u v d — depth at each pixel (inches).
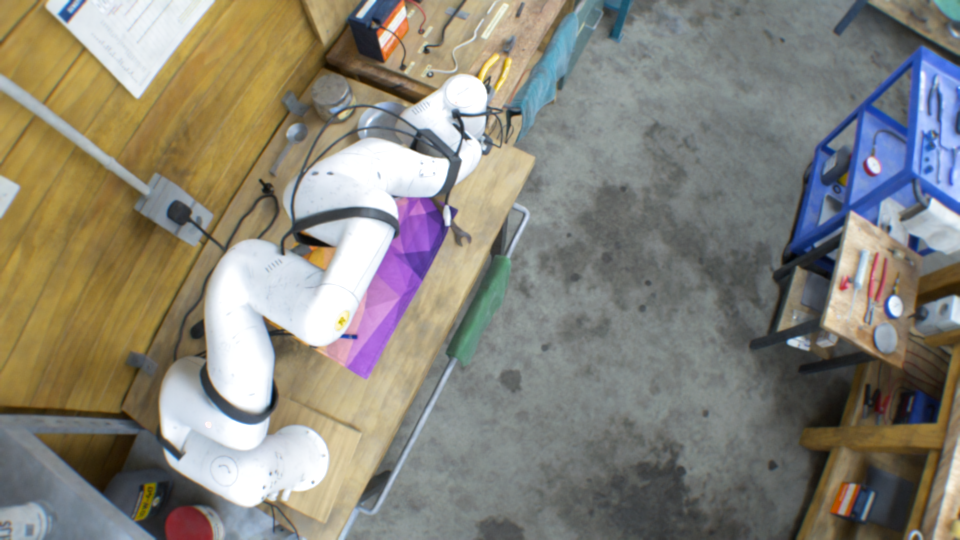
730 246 79.48
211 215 39.19
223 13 32.85
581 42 77.77
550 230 79.95
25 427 28.26
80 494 24.42
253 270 23.83
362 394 39.89
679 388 73.88
